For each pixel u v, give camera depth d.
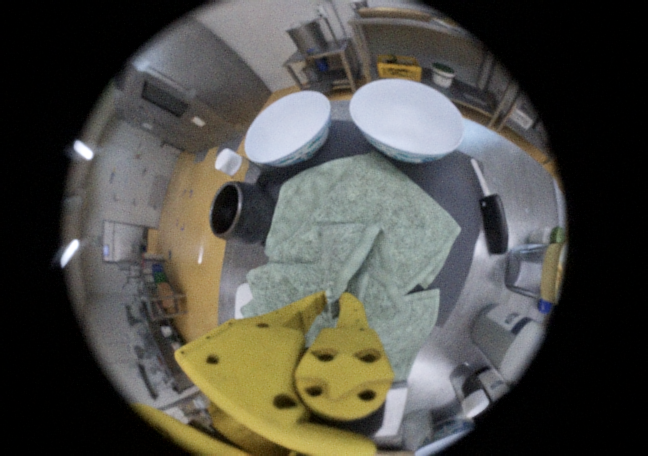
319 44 0.624
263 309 0.141
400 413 0.082
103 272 1.307
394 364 0.116
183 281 2.036
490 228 0.091
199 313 1.740
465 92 0.477
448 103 0.076
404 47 0.527
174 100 0.883
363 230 0.100
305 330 0.074
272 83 1.532
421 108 0.113
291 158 0.146
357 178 0.143
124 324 1.234
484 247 0.101
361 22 0.259
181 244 2.159
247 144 0.171
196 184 2.145
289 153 0.135
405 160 0.114
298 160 0.157
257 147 0.184
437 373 0.093
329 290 0.092
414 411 0.081
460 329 0.098
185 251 2.044
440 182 0.129
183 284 2.034
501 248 0.075
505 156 0.078
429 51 0.415
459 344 0.092
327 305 0.095
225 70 0.908
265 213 0.170
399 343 0.116
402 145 0.140
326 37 0.681
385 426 0.080
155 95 0.629
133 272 2.500
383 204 0.127
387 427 0.077
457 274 0.112
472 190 0.110
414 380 0.105
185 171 2.637
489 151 0.095
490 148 0.093
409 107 0.123
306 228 0.166
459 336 0.096
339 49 0.614
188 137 1.675
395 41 0.498
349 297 0.086
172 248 2.419
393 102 0.127
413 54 0.563
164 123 1.129
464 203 0.115
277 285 0.143
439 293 0.118
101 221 1.278
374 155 0.144
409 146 0.137
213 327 1.567
